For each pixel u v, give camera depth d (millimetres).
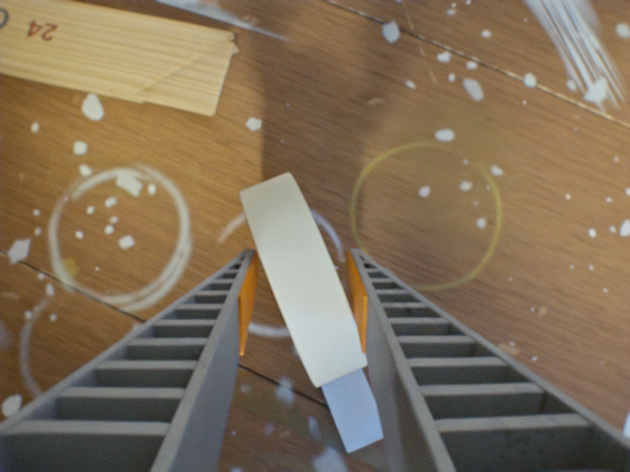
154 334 111
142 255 245
